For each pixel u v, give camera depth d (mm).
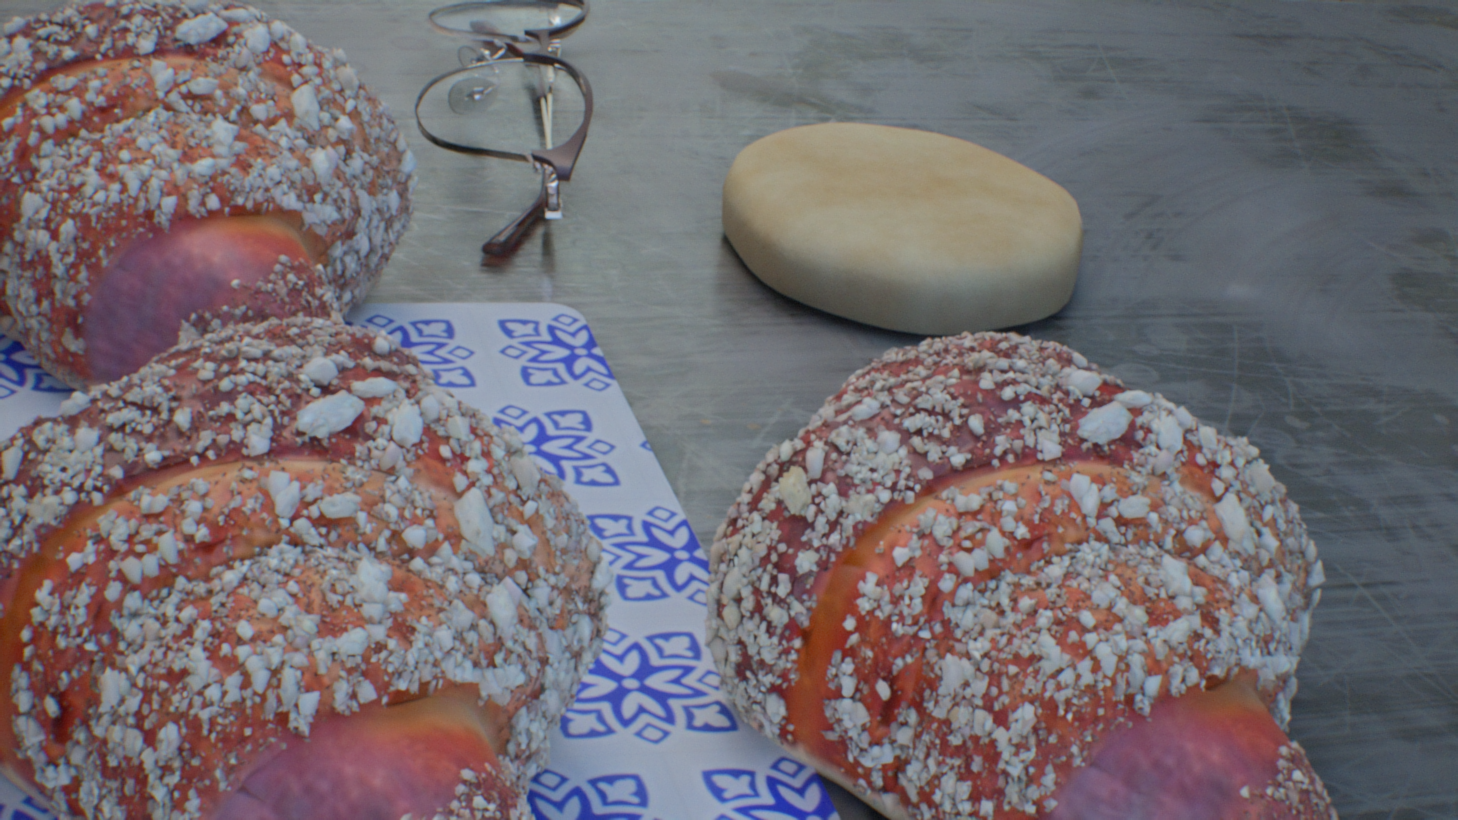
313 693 399
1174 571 456
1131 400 484
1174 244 709
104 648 414
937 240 640
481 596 430
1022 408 476
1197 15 884
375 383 445
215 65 580
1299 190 756
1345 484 599
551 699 442
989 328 642
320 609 412
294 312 544
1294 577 492
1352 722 512
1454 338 679
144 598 414
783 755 475
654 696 486
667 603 514
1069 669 437
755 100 761
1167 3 891
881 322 635
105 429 434
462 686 422
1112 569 456
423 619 418
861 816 465
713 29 809
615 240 664
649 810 455
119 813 403
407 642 414
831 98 770
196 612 408
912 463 468
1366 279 705
